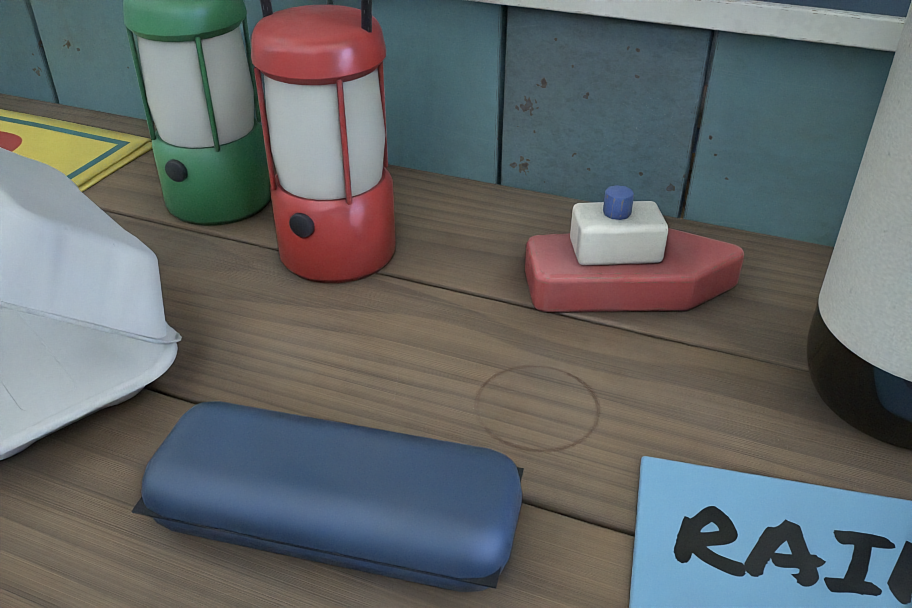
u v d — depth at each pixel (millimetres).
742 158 534
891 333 358
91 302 373
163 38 484
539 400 421
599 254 467
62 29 687
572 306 476
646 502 363
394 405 418
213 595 329
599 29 523
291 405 418
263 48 429
